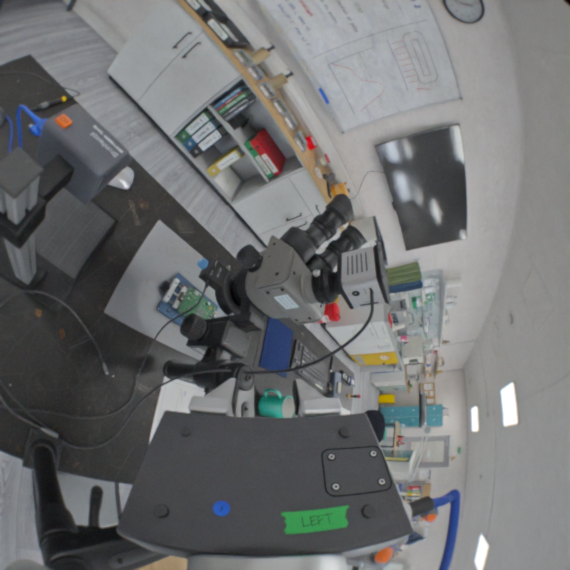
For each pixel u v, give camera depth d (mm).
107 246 370
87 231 324
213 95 997
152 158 1204
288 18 732
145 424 370
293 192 1561
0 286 187
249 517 61
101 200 358
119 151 166
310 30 793
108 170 160
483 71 655
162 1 426
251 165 1759
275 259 313
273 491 72
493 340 2750
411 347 3652
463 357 4503
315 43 871
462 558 1729
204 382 313
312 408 124
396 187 1636
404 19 576
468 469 3484
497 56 505
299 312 343
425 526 3226
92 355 317
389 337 2822
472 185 1438
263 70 1010
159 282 467
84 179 155
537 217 1113
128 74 810
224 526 56
